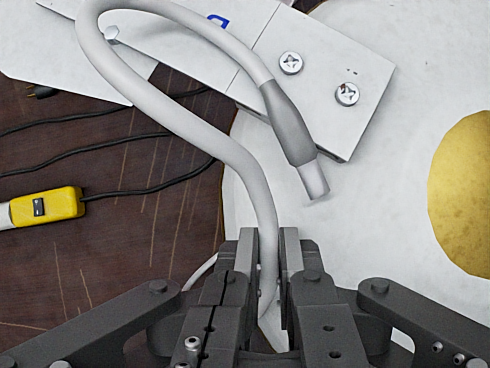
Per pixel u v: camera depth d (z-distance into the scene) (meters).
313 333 0.083
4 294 0.503
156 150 0.506
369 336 0.106
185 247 0.501
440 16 0.182
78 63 0.176
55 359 0.079
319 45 0.167
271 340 0.194
